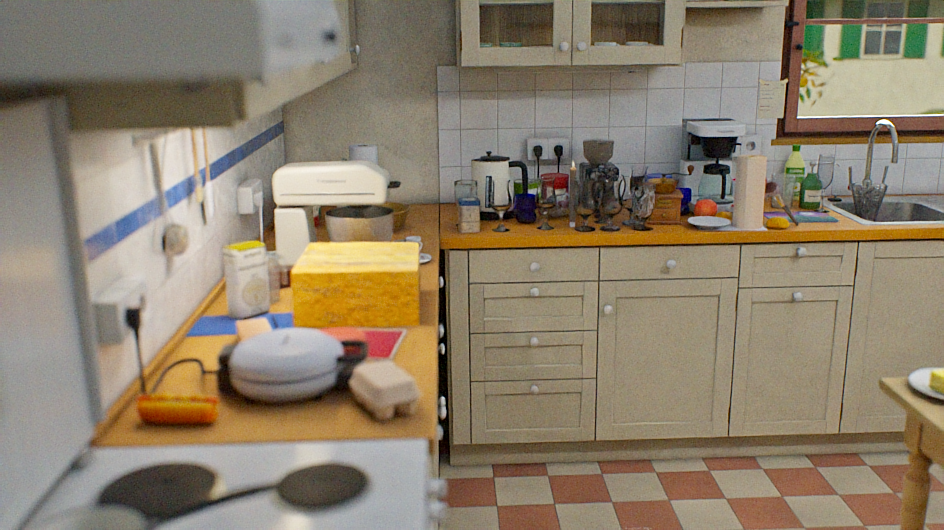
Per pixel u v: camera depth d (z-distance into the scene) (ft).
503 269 10.195
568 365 10.543
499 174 10.798
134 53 2.655
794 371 10.709
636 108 11.717
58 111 4.575
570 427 10.771
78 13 2.619
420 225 10.644
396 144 11.731
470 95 11.580
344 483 4.612
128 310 5.380
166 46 2.653
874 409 10.887
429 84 11.547
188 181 7.254
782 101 11.769
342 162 8.431
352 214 8.815
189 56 2.664
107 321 5.289
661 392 10.706
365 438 5.181
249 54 2.670
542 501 10.148
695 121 11.232
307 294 6.997
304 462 4.901
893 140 10.993
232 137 8.793
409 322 7.098
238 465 4.876
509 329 10.389
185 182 7.170
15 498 4.130
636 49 10.476
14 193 4.184
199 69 2.675
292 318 7.282
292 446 5.089
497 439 10.750
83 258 4.782
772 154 11.956
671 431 10.822
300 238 8.384
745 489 10.357
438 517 4.809
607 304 10.360
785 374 10.714
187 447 5.091
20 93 4.416
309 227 8.474
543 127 11.729
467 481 10.611
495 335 10.401
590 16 10.365
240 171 9.103
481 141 11.743
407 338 6.818
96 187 5.349
